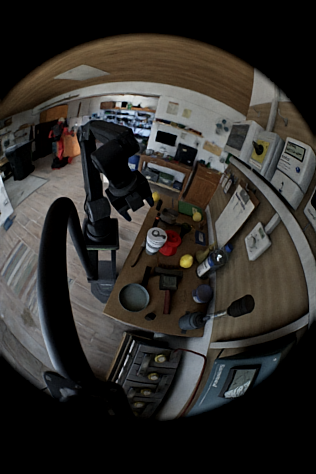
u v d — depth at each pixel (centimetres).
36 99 99.7
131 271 55.7
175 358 34.0
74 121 303.5
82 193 223.5
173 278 53.8
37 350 44.0
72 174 269.5
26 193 193.0
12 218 139.5
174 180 284.6
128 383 21.9
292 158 11.7
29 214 160.0
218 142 191.2
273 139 16.9
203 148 211.6
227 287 40.6
